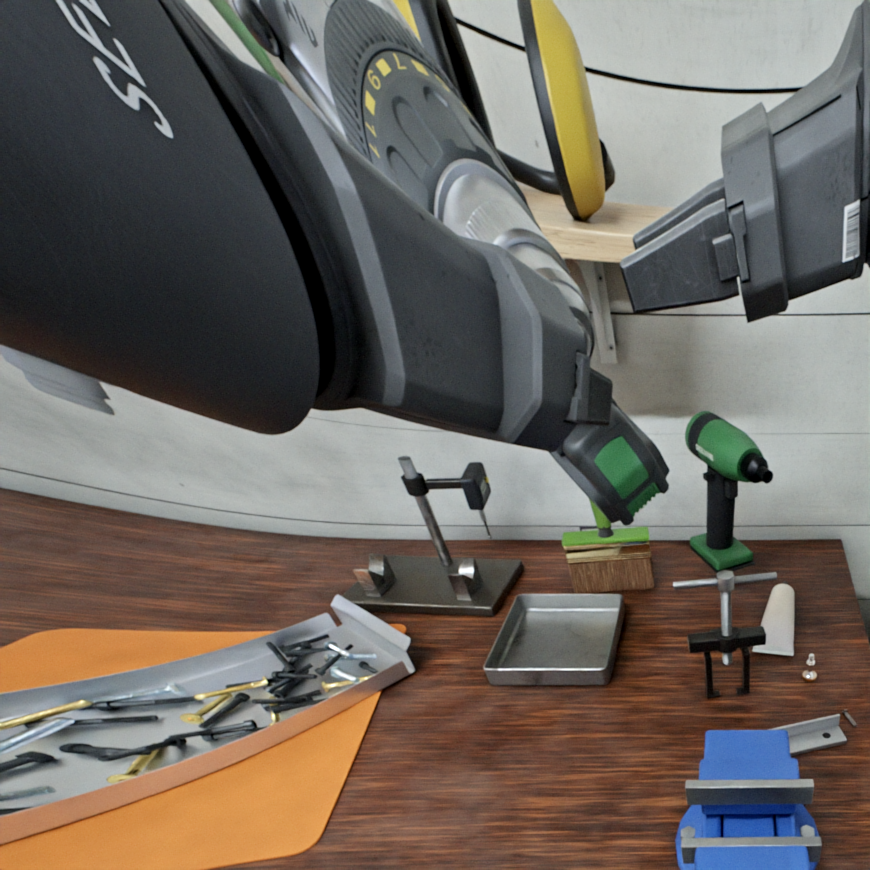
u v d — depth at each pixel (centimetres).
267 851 56.7
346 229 18.3
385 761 64.8
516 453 91.1
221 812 59.9
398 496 95.7
